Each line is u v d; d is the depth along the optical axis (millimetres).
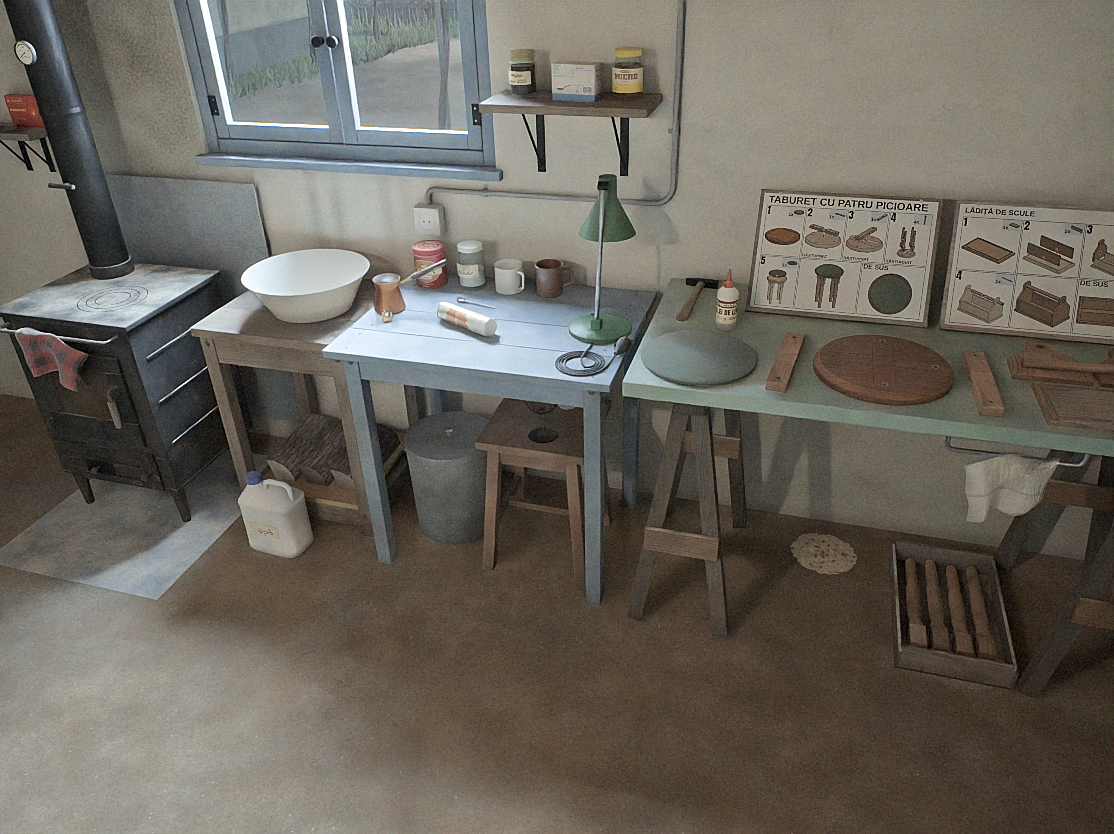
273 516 2566
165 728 2108
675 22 2117
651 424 2739
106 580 2585
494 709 2127
